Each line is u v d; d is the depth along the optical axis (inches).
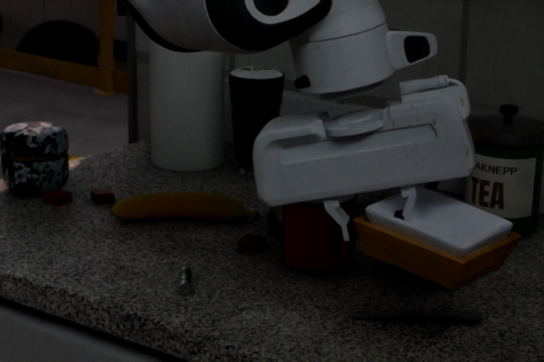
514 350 49.08
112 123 218.59
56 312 52.97
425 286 55.07
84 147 203.20
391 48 43.28
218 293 53.02
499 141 60.27
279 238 60.01
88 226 60.17
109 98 235.93
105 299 51.74
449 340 49.66
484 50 66.21
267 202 45.15
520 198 61.38
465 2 66.18
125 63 246.56
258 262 56.78
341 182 44.71
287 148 44.55
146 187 66.53
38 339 54.62
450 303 53.35
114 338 53.27
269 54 73.70
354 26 42.07
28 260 55.48
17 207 62.29
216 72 68.95
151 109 69.79
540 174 62.06
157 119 69.30
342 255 54.45
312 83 42.86
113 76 239.55
